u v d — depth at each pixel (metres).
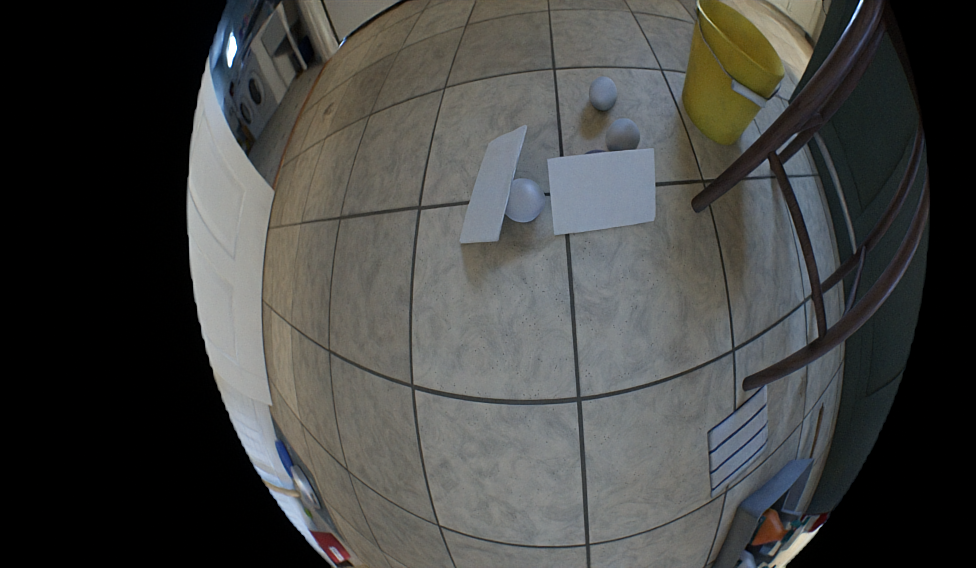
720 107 0.442
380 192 0.498
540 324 0.393
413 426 0.307
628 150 0.424
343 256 0.436
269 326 0.297
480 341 0.382
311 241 0.449
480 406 0.338
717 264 0.415
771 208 0.453
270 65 0.656
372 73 0.719
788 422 0.231
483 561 0.165
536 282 0.420
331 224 0.470
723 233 0.438
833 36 0.228
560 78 0.605
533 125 0.545
